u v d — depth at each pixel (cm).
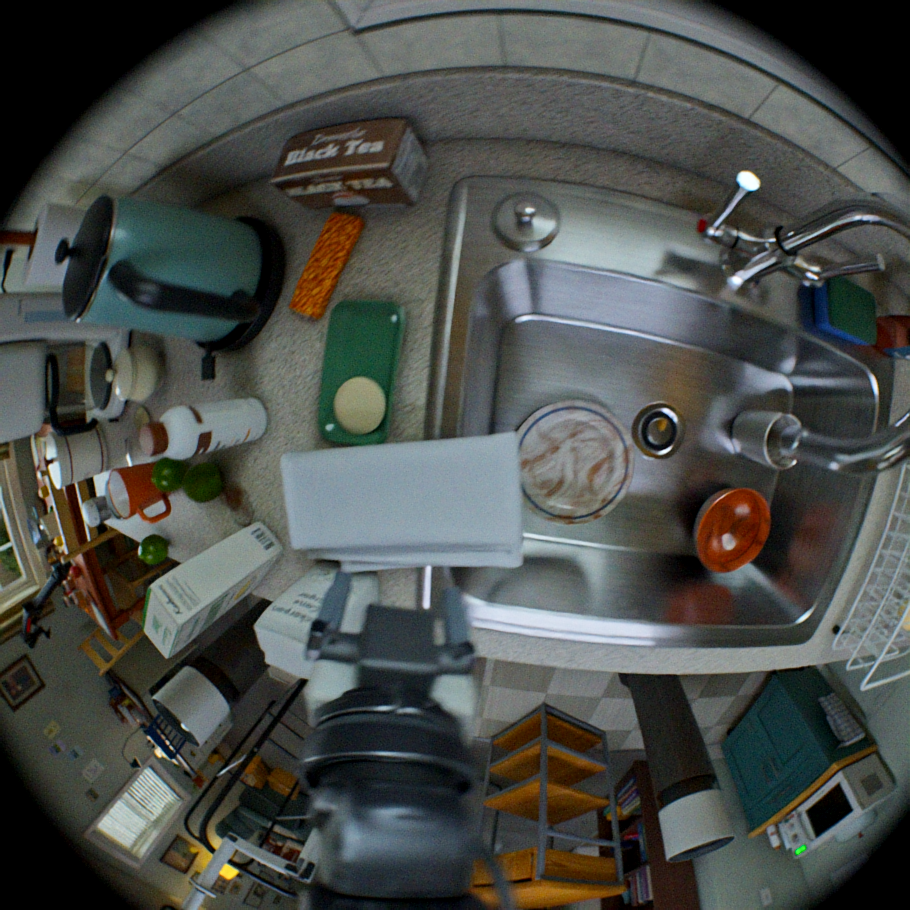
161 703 70.7
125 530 50.2
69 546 73.6
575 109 17.4
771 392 41.5
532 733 158.7
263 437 37.4
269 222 29.5
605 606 39.2
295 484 30.3
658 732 98.5
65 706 93.4
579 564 48.3
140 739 156.3
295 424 36.2
